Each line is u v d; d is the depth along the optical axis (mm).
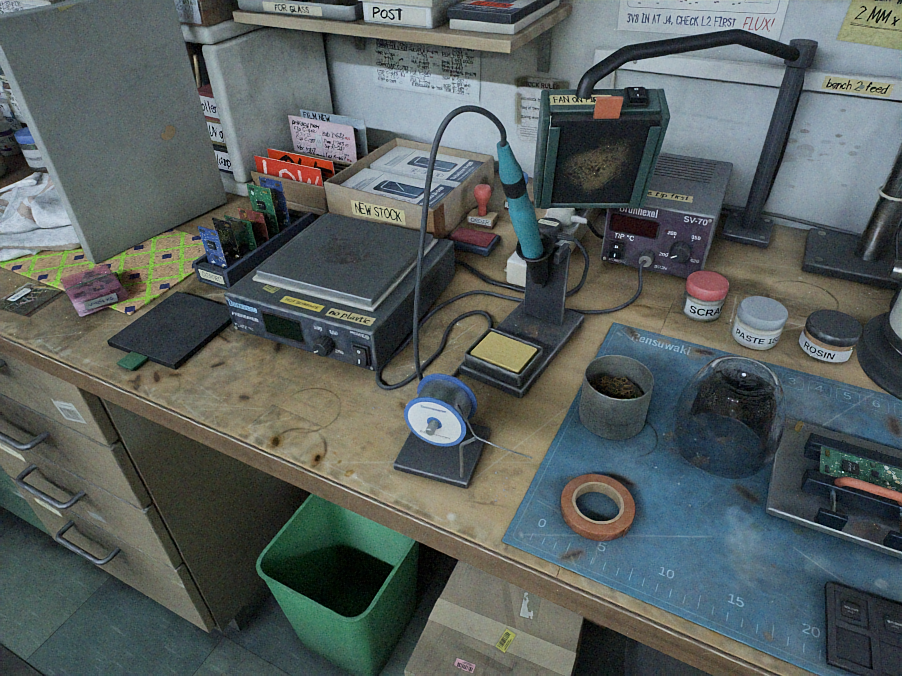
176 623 1247
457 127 1050
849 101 776
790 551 492
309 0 853
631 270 812
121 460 846
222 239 805
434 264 730
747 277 793
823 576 475
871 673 416
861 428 590
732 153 873
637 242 783
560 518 521
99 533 1093
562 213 823
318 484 570
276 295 685
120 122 808
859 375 649
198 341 706
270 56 957
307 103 1059
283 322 676
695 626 450
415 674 978
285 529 1095
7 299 788
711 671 451
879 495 480
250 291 692
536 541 505
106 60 768
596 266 821
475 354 642
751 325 668
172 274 826
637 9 826
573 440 587
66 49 729
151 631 1236
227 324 737
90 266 846
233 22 879
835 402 617
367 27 776
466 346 701
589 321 730
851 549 492
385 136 1128
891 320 436
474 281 801
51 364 707
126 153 828
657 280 793
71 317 762
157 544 968
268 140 1002
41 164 1093
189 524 997
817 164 831
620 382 599
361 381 660
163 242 892
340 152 992
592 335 710
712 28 798
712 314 716
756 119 835
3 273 844
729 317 730
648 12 822
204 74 1035
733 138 861
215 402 641
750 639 440
